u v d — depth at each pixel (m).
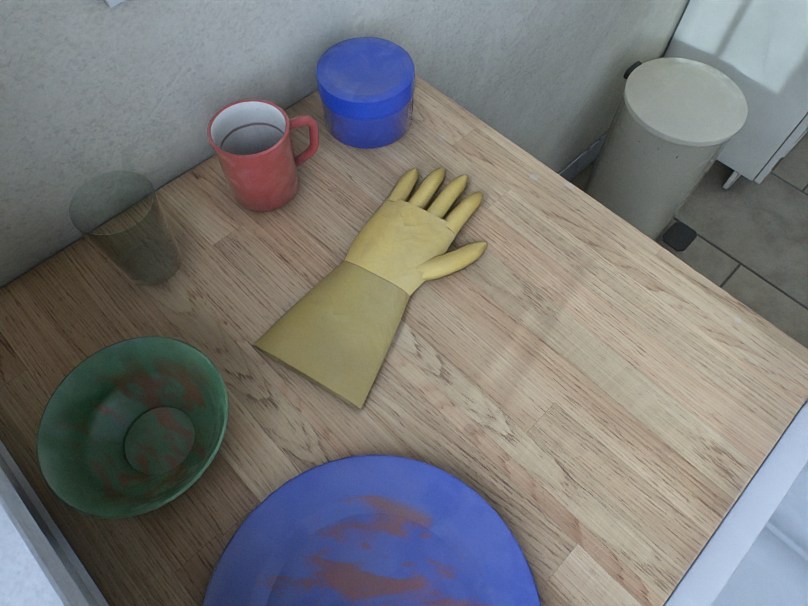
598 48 1.328
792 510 0.667
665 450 0.517
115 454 0.495
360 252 0.592
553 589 0.461
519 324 0.576
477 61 0.980
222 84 0.627
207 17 0.562
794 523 0.679
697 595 0.469
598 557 0.473
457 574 0.454
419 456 0.511
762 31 1.477
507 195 0.656
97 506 0.433
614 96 1.642
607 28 1.290
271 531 0.459
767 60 1.512
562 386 0.545
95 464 0.478
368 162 0.677
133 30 0.517
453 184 0.638
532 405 0.535
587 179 1.861
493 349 0.562
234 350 0.558
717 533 0.492
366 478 0.480
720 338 0.572
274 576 0.450
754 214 1.801
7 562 0.337
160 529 0.478
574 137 1.620
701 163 1.408
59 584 0.336
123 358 0.497
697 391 0.544
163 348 0.497
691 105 1.345
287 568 0.454
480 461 0.509
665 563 0.471
